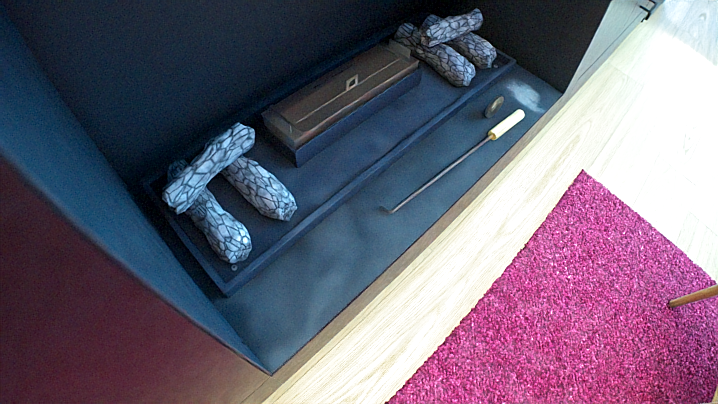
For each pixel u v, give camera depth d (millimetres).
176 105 652
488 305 993
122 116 577
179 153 725
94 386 215
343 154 726
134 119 600
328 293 594
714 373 885
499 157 743
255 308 577
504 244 1104
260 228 641
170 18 528
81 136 404
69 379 191
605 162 1287
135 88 563
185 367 303
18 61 230
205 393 378
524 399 870
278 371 539
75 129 383
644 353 919
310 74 810
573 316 981
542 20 772
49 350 165
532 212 1163
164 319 236
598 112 1425
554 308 992
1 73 147
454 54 800
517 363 920
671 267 1060
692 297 904
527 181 1224
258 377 484
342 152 728
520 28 828
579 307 993
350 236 644
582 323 970
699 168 1311
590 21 689
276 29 707
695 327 954
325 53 861
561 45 779
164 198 547
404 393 880
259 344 549
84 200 180
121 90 544
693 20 2064
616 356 921
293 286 597
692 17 2090
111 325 196
